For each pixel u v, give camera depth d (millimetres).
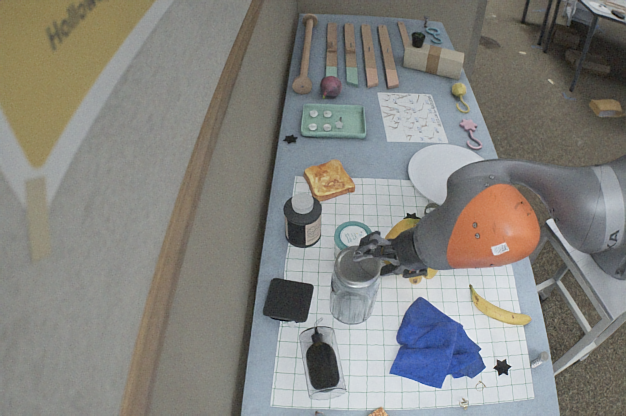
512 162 606
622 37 3844
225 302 785
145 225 414
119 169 351
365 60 1654
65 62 248
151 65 401
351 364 885
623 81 3123
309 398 836
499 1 4086
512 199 565
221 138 716
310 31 1766
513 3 4089
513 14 3864
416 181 1217
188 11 492
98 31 286
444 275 1025
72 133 268
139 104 382
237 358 904
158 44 412
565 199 557
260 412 817
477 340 906
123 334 358
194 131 564
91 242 305
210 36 601
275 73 1384
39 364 226
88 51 276
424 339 880
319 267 1049
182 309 533
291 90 1540
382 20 1945
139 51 368
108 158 329
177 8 453
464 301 975
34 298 228
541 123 2625
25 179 218
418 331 895
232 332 851
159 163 445
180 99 498
